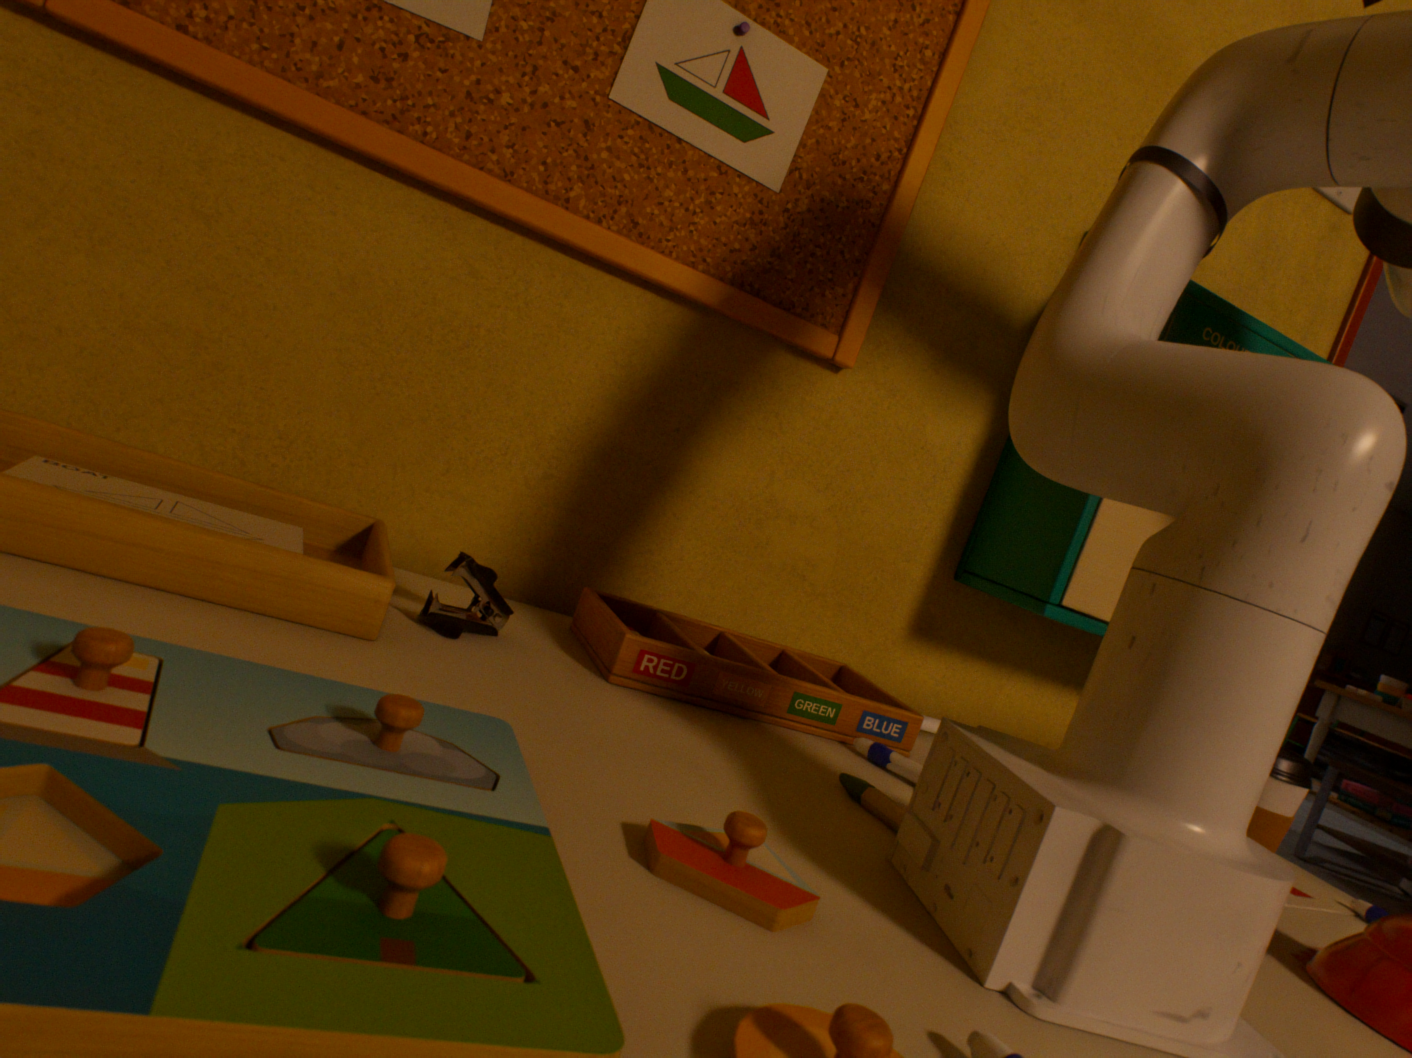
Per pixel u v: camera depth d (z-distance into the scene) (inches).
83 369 23.99
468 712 15.77
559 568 29.33
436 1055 7.84
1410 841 161.43
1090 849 13.87
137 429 24.65
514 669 21.21
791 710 24.86
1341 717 177.17
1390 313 207.18
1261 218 36.66
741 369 30.25
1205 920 13.93
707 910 13.10
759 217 29.05
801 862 16.10
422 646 20.40
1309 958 21.53
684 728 21.51
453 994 8.48
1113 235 18.53
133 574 17.57
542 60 26.04
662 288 28.86
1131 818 14.72
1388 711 167.93
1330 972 19.64
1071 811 13.76
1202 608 14.90
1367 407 14.53
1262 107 18.30
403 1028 7.82
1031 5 31.51
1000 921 14.04
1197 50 34.18
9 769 9.45
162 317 24.39
